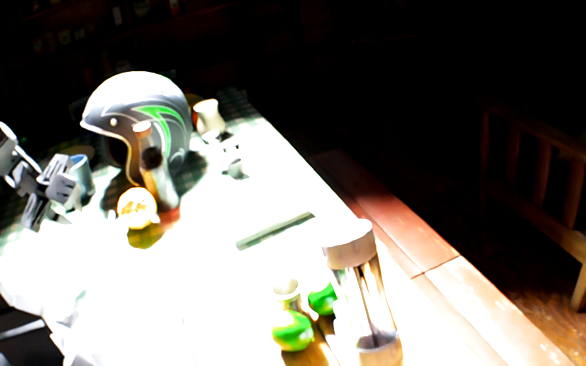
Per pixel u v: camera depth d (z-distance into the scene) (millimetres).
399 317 624
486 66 3638
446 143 2568
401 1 3881
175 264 807
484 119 1635
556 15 2964
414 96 3251
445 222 1963
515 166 1552
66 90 3051
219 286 740
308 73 3731
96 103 973
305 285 715
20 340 472
